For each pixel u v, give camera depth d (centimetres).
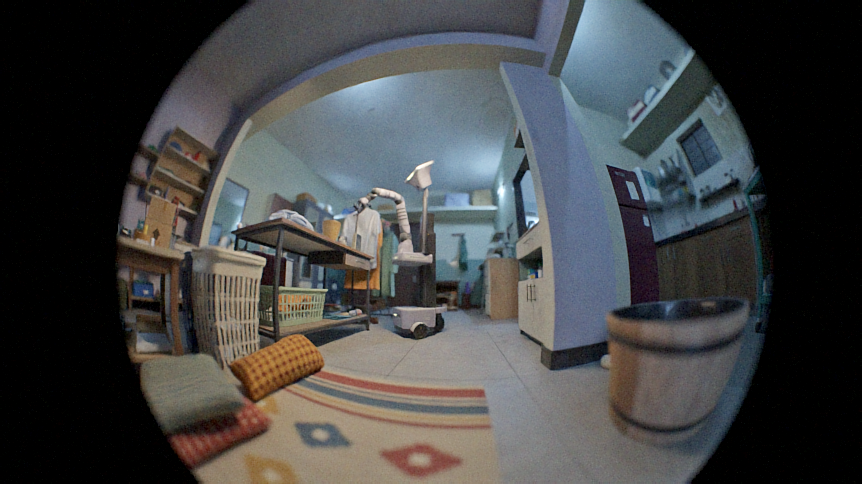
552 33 66.2
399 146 311.7
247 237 91.0
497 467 26.4
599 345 76.4
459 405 55.9
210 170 100.4
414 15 82.5
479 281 449.0
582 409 41.2
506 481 21.7
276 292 73.5
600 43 68.7
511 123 241.6
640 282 90.5
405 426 43.1
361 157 331.1
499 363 95.9
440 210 424.6
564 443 29.1
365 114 225.7
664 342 19.4
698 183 77.5
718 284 48.4
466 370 89.0
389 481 21.8
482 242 461.0
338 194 465.2
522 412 48.1
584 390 52.1
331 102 187.3
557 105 99.7
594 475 15.0
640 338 25.5
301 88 113.3
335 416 41.9
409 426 43.3
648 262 91.5
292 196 298.5
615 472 12.6
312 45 87.3
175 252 19.3
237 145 115.6
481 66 120.4
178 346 16.1
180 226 77.6
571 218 87.8
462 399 60.0
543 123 97.4
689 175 88.9
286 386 50.2
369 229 217.1
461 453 32.2
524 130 102.1
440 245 467.2
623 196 99.4
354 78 123.4
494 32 99.2
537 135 96.2
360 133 265.4
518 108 103.4
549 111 98.9
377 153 325.4
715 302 18.8
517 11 68.3
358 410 48.1
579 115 97.5
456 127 268.5
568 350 77.9
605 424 29.9
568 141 94.5
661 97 63.0
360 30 89.8
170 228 22.8
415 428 42.5
